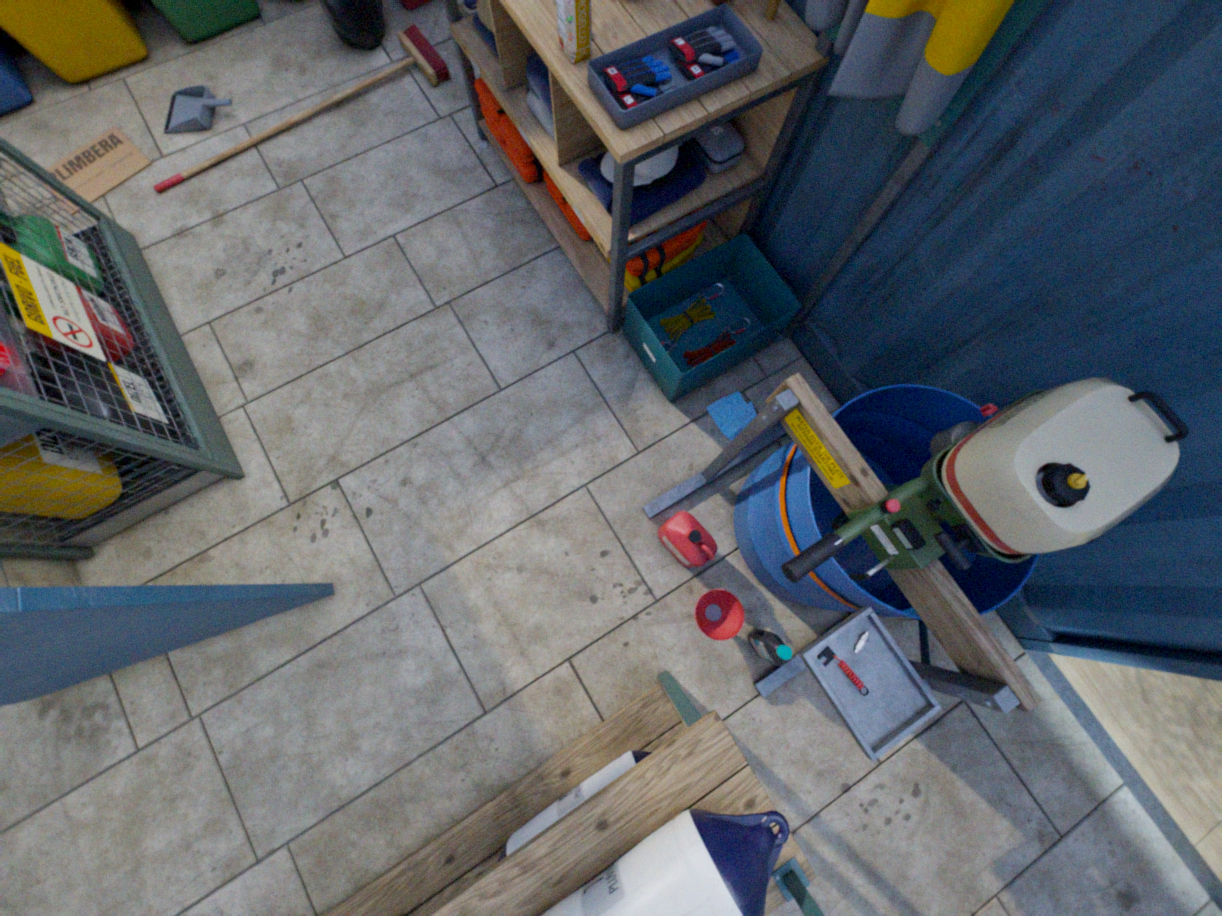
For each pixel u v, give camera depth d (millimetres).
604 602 1705
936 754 1628
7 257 1278
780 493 1297
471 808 1544
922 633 1323
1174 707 1689
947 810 1590
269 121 2129
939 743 1637
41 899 1449
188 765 1544
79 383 1426
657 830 925
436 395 1861
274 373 1860
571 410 1866
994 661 934
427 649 1649
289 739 1571
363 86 2153
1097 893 1550
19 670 1121
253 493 1751
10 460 1307
